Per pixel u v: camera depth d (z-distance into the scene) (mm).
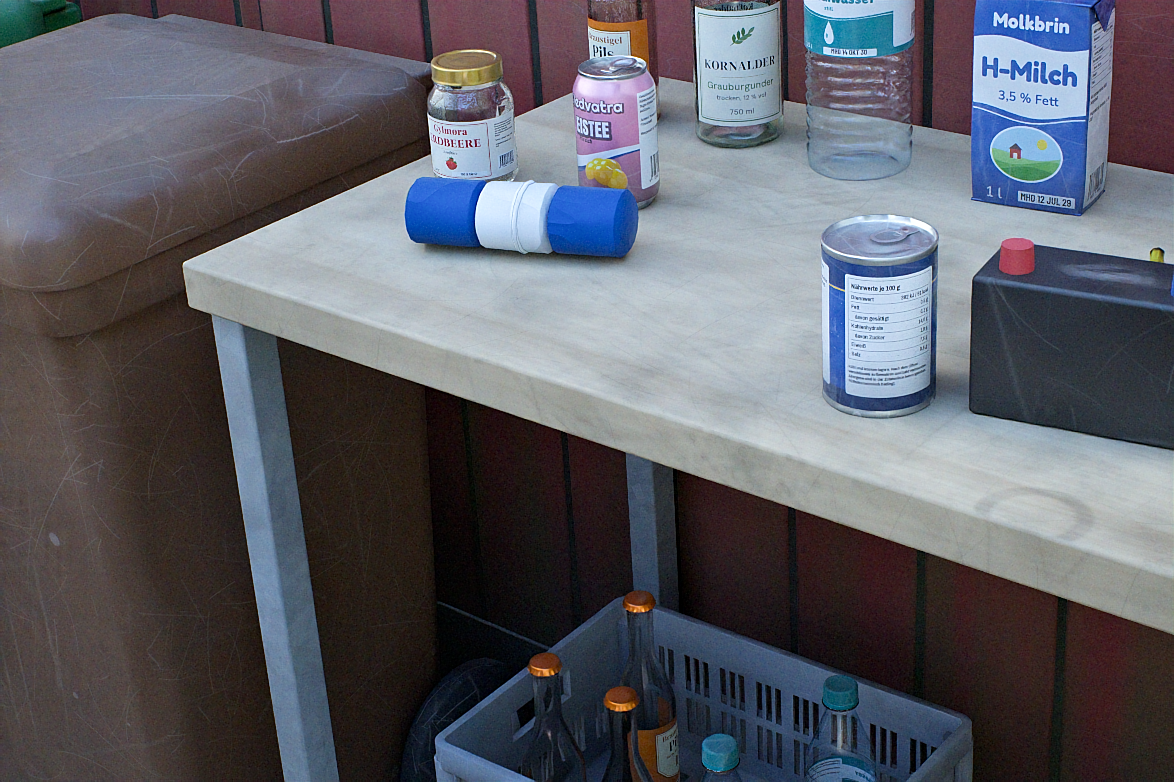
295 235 1632
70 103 1859
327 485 1986
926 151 1717
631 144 1601
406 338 1452
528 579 2388
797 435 1275
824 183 1664
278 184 1795
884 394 1281
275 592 1712
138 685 1889
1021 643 1941
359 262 1573
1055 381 1247
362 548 2056
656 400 1331
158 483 1803
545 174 1723
